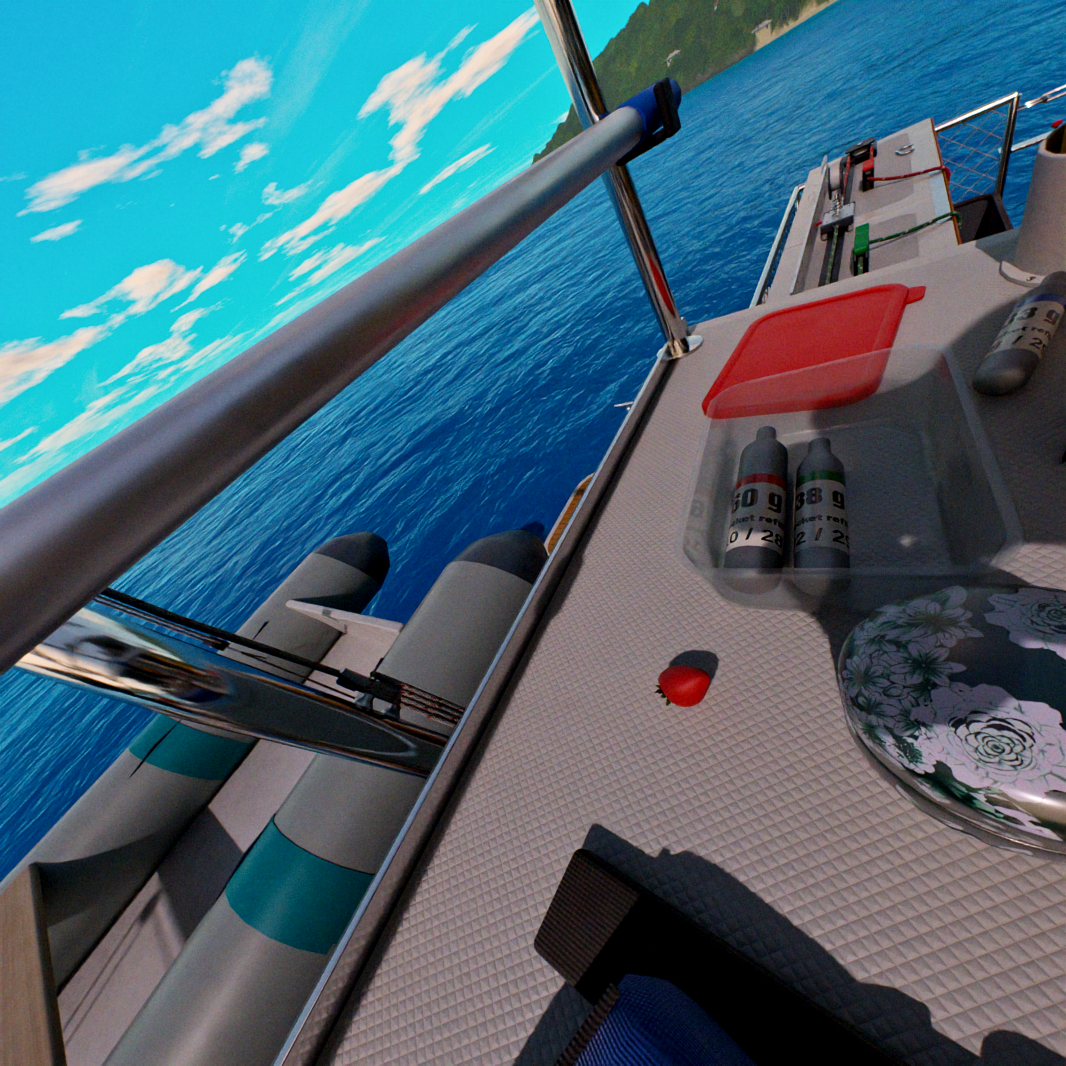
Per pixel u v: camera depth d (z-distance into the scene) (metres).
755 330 0.458
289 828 0.997
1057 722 0.105
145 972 1.254
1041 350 0.261
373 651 1.819
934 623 0.133
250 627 1.856
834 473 0.259
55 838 1.427
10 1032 0.955
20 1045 0.920
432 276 0.181
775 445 0.294
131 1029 0.845
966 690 0.117
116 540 0.108
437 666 1.197
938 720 0.117
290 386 0.138
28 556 0.097
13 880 1.368
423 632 1.273
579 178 0.270
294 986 0.851
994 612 0.127
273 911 0.895
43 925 1.165
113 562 0.109
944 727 0.116
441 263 0.185
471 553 1.457
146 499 0.112
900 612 0.142
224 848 1.444
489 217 0.208
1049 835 0.101
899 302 0.372
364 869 0.962
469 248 0.197
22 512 0.099
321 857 0.948
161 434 0.116
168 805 1.529
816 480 0.259
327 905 0.913
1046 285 0.286
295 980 0.854
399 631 1.374
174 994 0.843
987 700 0.114
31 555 0.097
